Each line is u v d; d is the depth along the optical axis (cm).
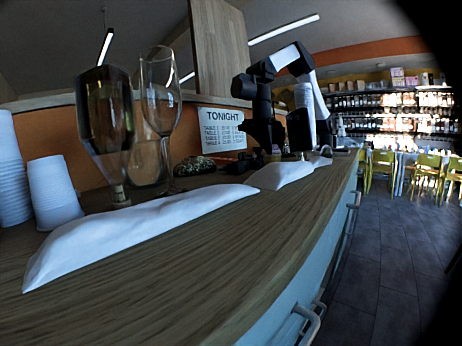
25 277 8.4
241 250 10.9
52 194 16.6
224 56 74.6
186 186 30.7
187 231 14.5
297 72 50.8
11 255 11.3
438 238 74.0
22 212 20.4
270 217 14.9
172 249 12.0
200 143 60.0
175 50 261.7
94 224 11.4
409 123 194.9
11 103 24.8
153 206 16.3
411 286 56.0
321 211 14.1
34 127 30.1
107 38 139.5
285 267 8.8
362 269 89.8
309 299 25.3
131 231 12.5
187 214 15.2
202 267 9.8
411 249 82.4
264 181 24.7
